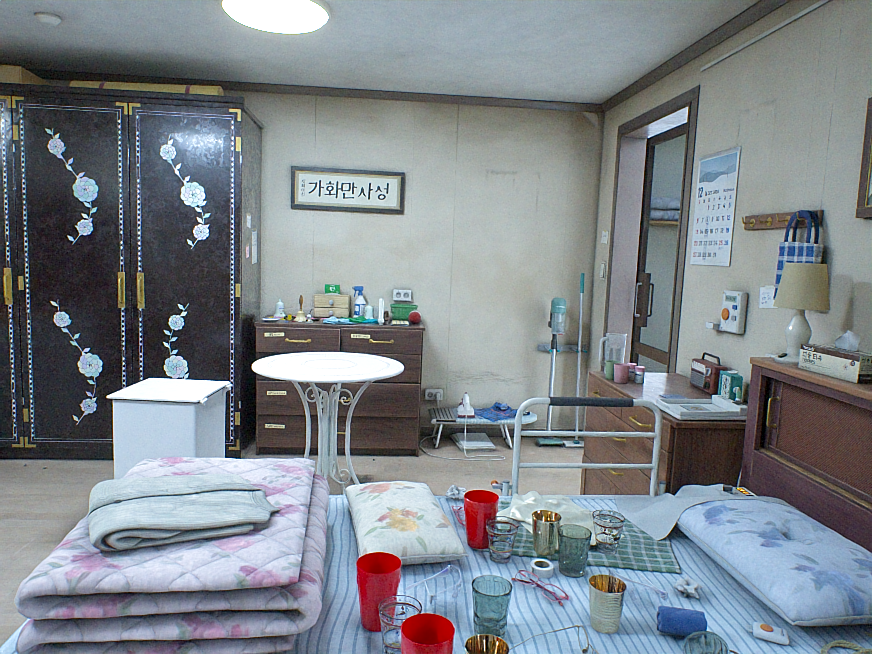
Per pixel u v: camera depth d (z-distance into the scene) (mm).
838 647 1243
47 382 3558
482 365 4391
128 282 3530
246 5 2563
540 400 2066
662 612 1243
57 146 3415
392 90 4066
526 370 4422
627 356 4085
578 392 4294
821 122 2144
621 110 3948
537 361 4420
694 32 2822
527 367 4420
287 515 1357
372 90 4071
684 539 1699
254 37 3127
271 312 4226
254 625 1114
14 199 3429
